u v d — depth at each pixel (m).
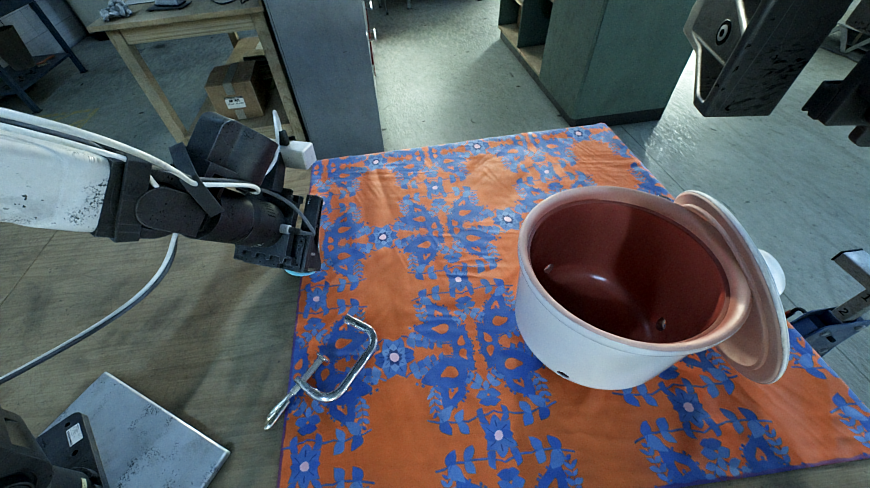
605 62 1.940
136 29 1.635
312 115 1.954
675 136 2.142
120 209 0.262
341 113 1.965
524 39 2.860
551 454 0.371
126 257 0.605
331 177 0.709
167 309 0.528
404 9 4.111
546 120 2.360
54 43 3.877
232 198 0.357
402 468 0.372
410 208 0.633
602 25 1.796
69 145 0.224
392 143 2.313
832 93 0.099
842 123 0.101
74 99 3.131
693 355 0.427
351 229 0.609
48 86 3.370
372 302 0.509
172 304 0.534
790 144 2.014
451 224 0.600
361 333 0.478
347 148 2.132
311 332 0.485
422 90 2.766
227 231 0.355
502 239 0.569
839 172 1.838
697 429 0.376
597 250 0.468
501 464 0.368
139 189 0.266
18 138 0.222
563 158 0.695
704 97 0.122
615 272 0.476
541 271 0.488
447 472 0.367
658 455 0.363
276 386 0.440
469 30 3.529
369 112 1.980
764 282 0.288
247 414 0.421
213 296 0.538
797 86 2.410
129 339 0.499
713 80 0.129
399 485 0.363
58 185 0.234
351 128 2.039
